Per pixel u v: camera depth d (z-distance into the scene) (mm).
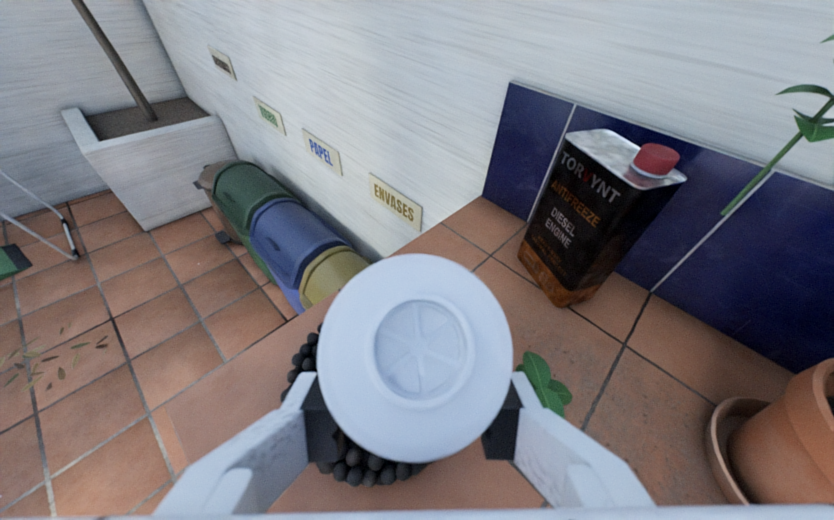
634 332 380
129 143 1366
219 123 1579
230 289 1384
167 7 1315
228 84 1250
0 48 1317
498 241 481
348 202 996
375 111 672
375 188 820
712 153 311
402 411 70
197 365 1139
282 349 334
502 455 85
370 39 578
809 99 259
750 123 290
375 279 79
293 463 78
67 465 911
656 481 273
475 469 270
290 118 994
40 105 1476
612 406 316
